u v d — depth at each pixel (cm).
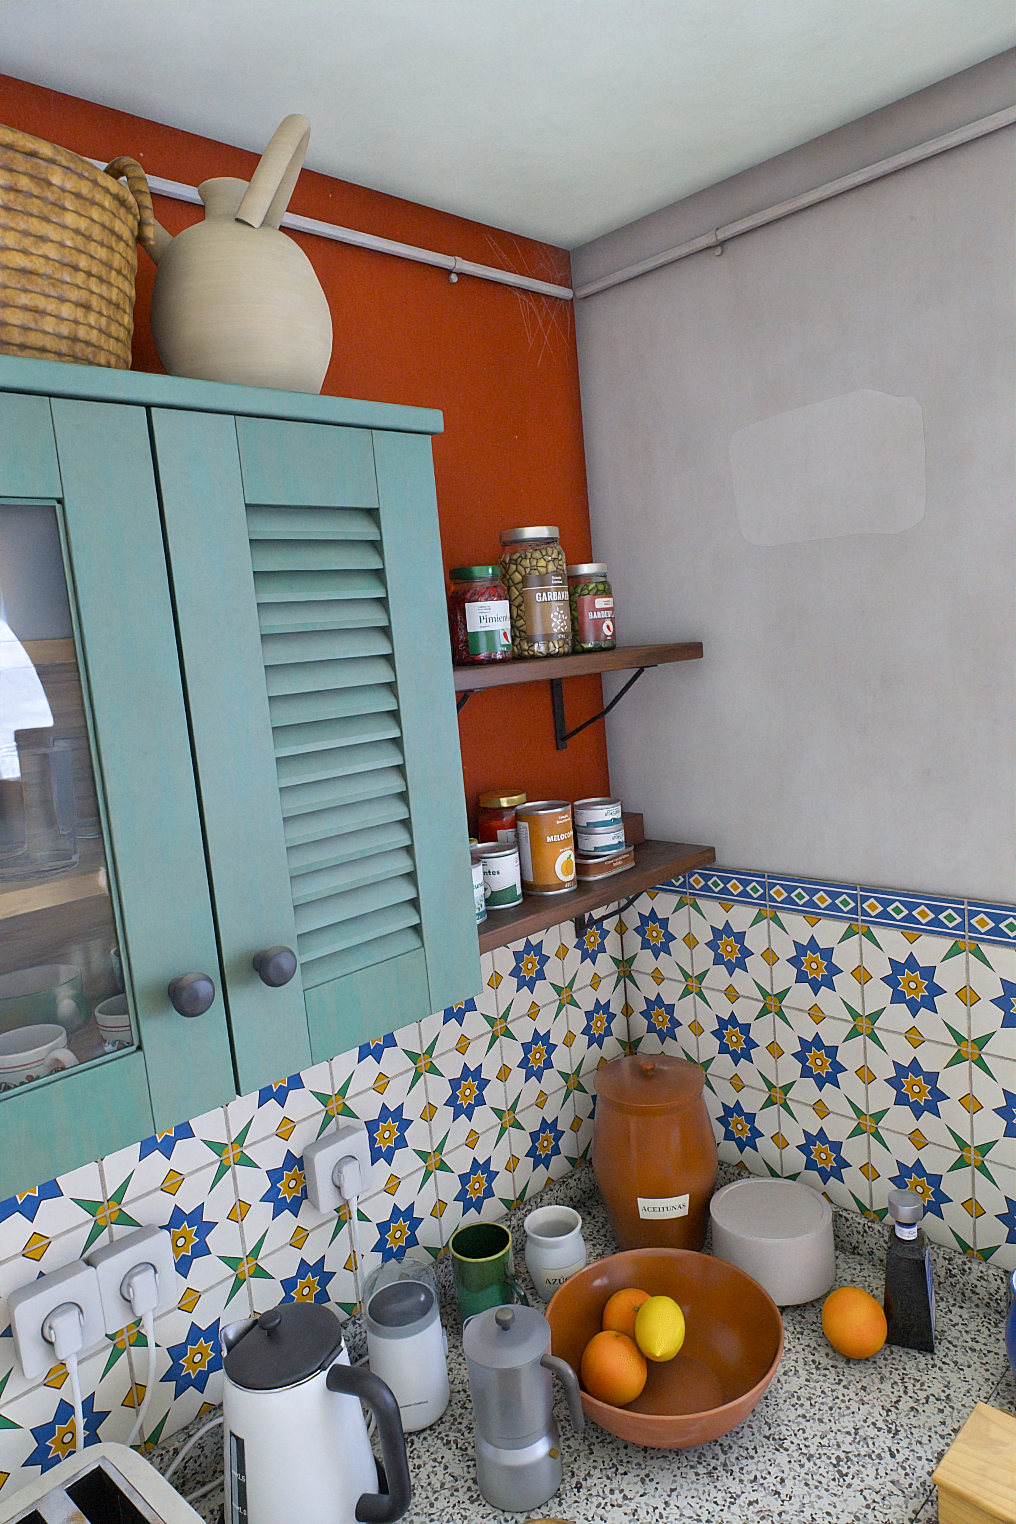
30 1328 94.8
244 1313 114.8
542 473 146.3
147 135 102.9
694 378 136.8
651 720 151.5
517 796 131.3
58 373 68.4
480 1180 141.0
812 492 126.9
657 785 152.6
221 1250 112.4
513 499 142.2
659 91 106.1
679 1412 112.0
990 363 109.7
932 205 111.4
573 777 153.4
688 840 150.0
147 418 74.3
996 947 118.4
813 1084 139.8
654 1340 110.4
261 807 81.4
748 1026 146.3
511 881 120.0
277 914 82.9
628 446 146.6
